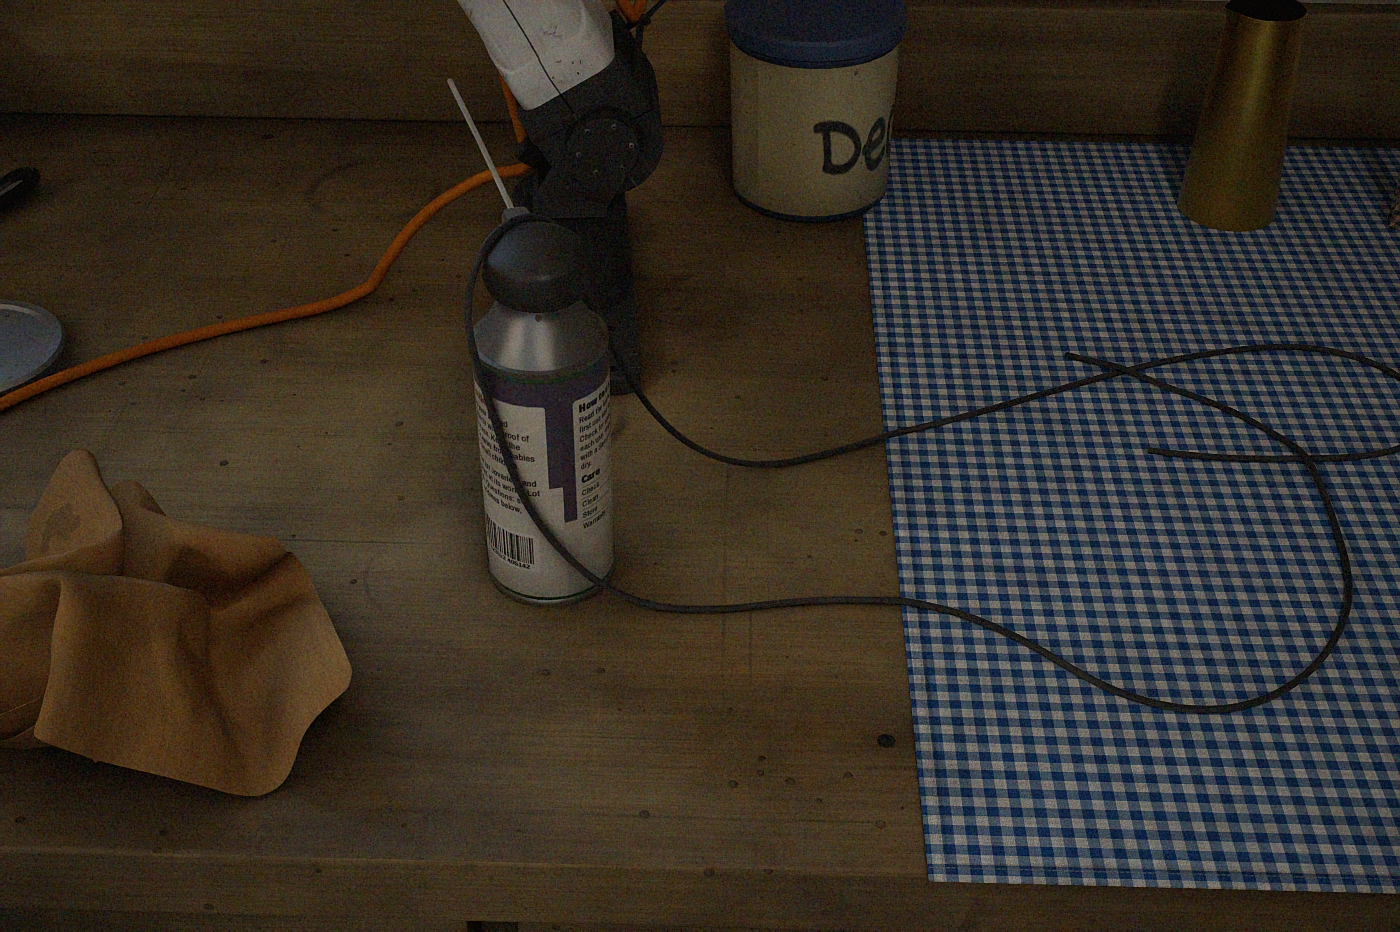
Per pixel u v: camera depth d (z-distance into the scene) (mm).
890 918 699
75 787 715
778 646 784
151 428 912
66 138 1173
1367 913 690
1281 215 1099
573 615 800
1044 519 856
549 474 759
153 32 1161
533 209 939
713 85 1173
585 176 926
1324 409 932
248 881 696
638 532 848
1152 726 745
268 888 699
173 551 760
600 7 928
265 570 784
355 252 1057
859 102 1044
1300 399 939
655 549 837
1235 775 723
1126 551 837
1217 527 852
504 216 747
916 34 1148
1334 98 1167
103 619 684
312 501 865
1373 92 1164
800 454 899
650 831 698
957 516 857
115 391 939
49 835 694
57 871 696
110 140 1171
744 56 1043
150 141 1170
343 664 718
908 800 713
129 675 694
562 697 758
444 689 761
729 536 846
